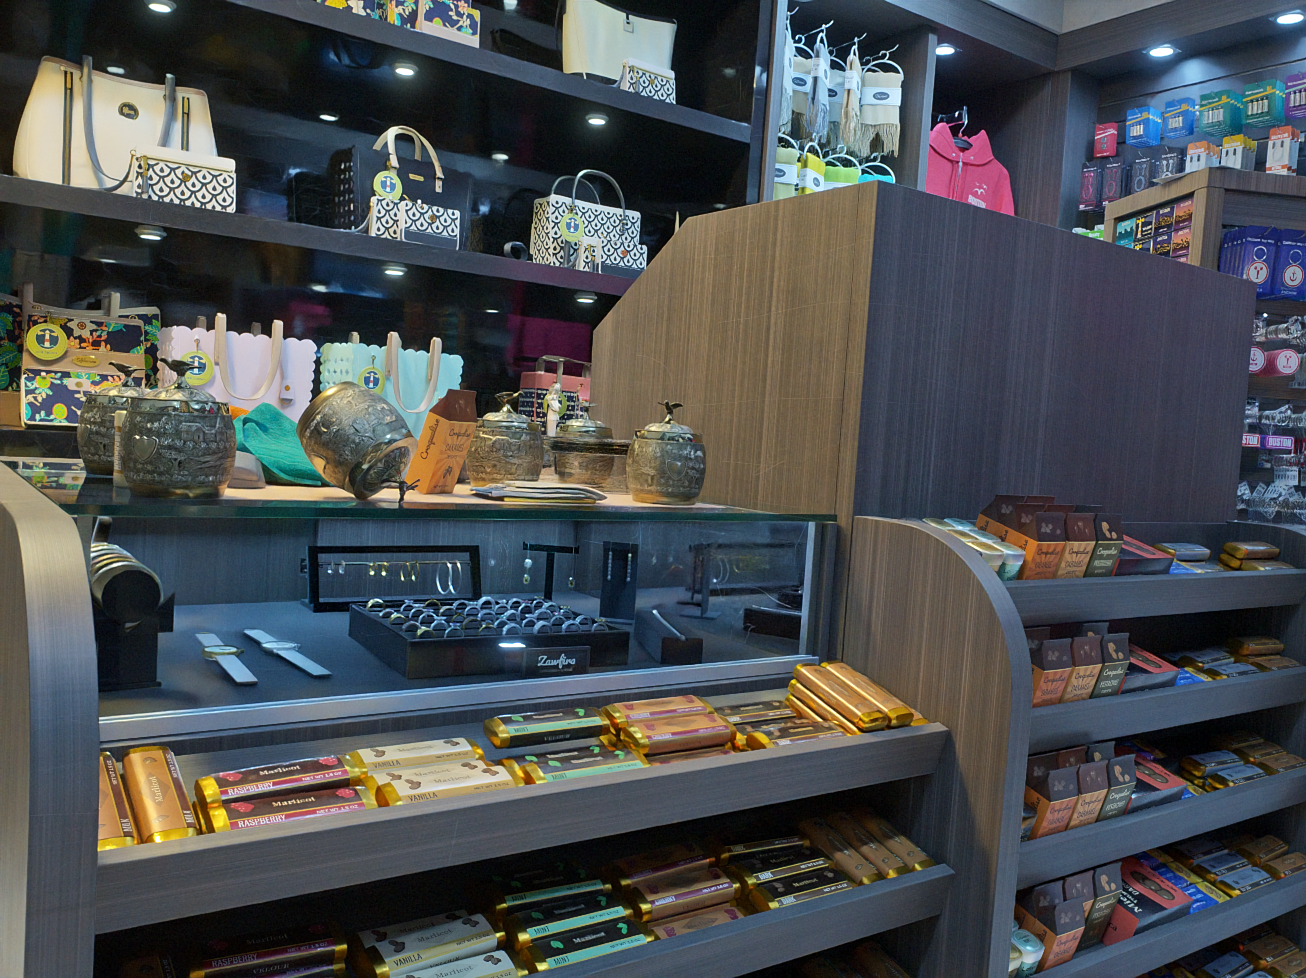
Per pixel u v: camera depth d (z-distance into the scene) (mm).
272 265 2784
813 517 1269
